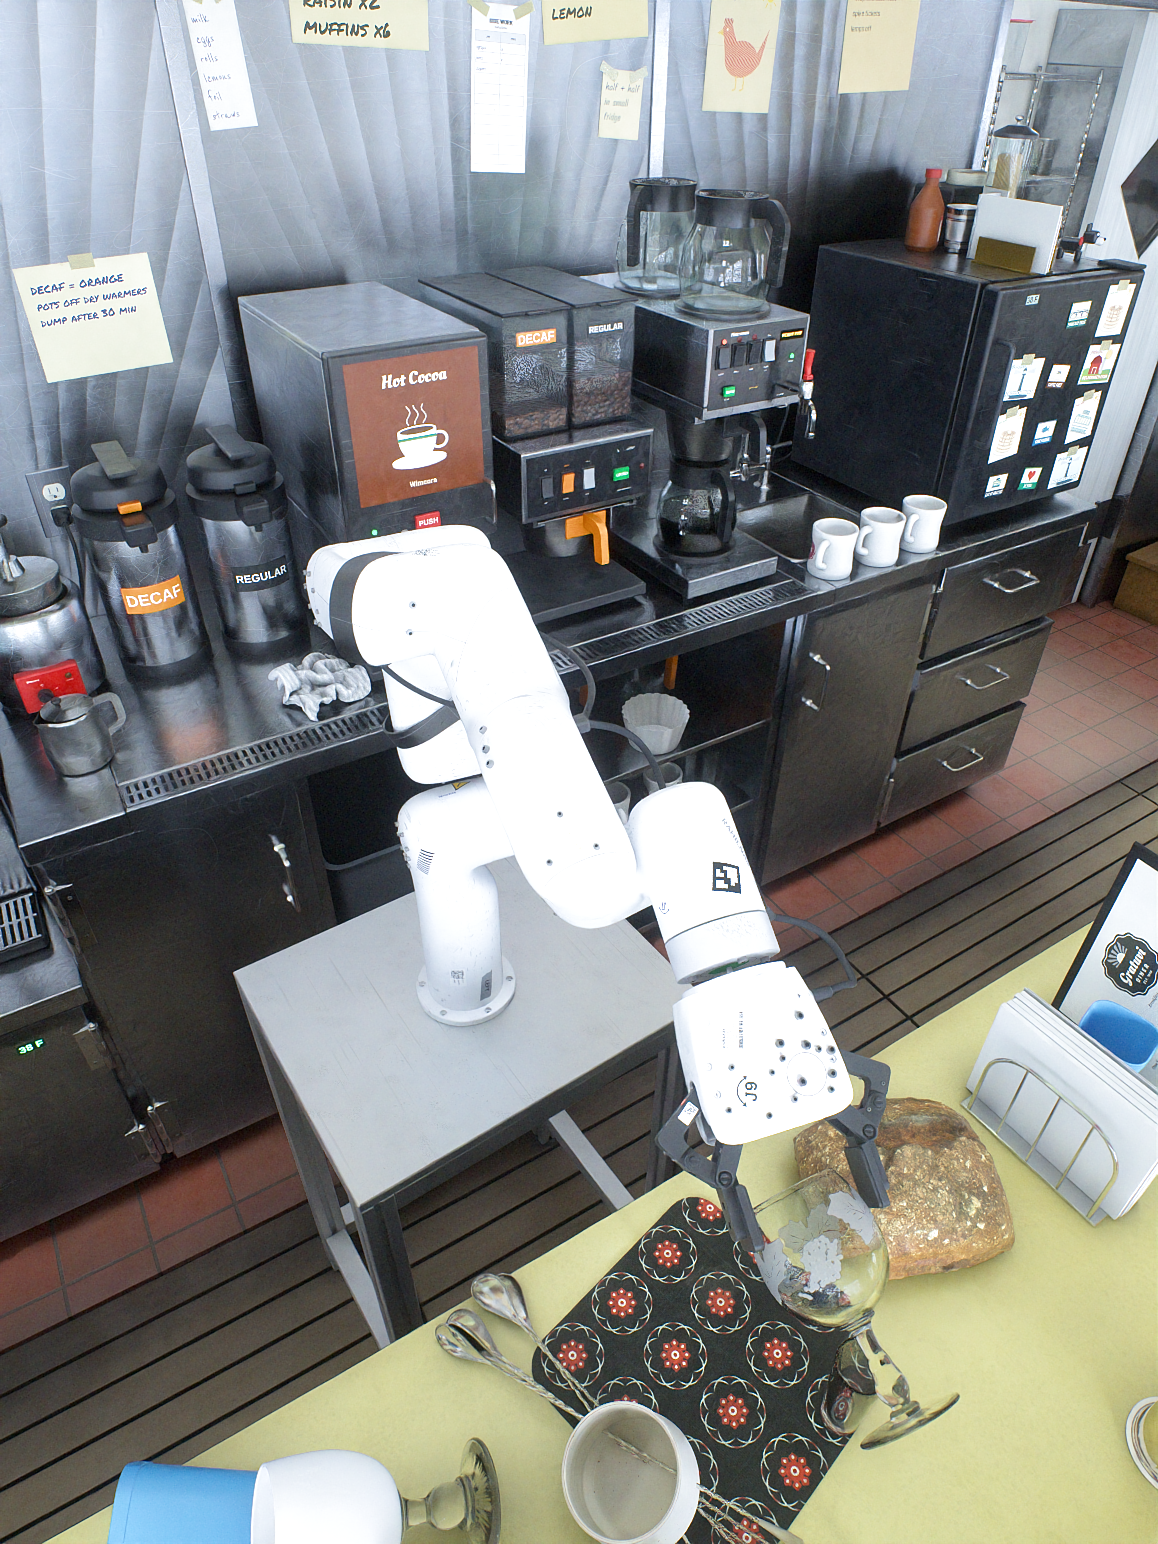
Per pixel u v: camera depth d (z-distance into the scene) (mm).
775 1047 630
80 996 1440
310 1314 1645
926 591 2056
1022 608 2302
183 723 1489
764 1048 629
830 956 2306
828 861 2571
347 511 1390
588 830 632
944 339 1909
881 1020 2157
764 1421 705
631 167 1849
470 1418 707
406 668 945
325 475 1425
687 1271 794
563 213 1828
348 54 1504
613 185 1849
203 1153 1883
